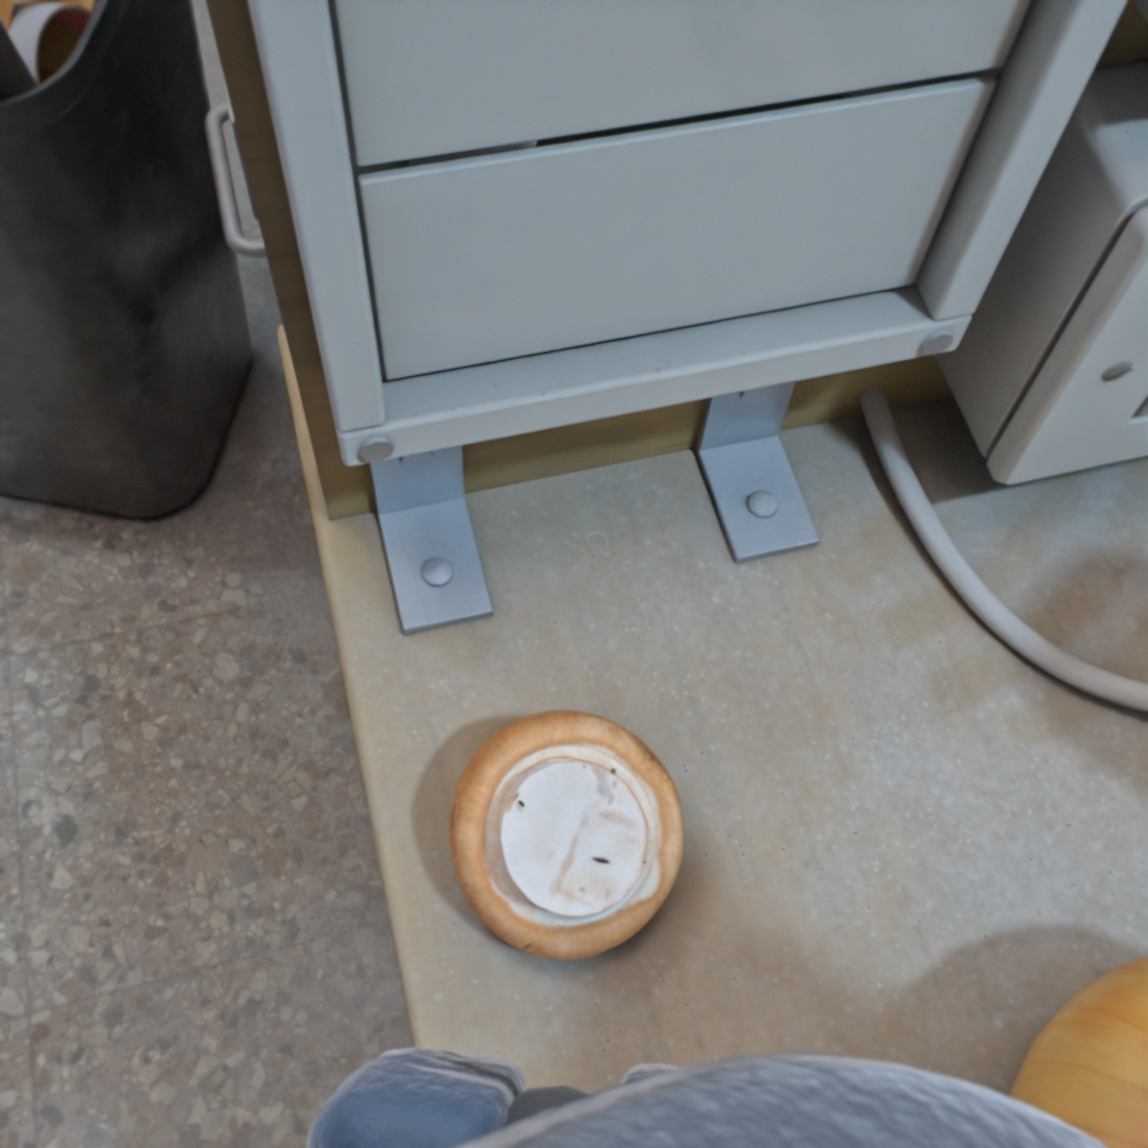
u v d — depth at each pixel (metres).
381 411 0.248
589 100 0.206
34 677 1.104
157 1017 0.983
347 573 0.314
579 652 0.308
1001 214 0.246
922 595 0.321
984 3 0.211
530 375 0.260
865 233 0.254
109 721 1.090
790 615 0.316
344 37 0.184
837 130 0.227
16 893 1.020
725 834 0.290
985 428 0.306
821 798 0.295
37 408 1.017
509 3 0.187
